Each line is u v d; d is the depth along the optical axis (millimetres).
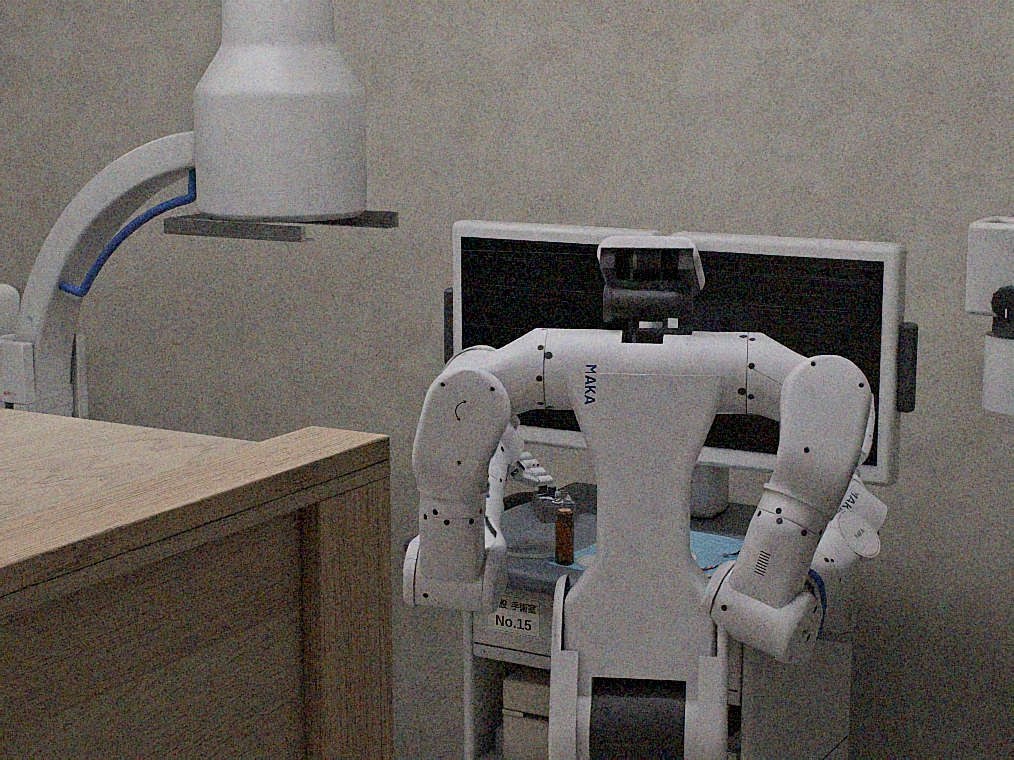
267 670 1259
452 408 2285
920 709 3409
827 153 3326
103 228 3523
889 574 3397
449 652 3923
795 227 3380
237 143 3149
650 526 2270
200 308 4113
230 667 1222
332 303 3930
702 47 3414
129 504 1136
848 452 2190
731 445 2983
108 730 1122
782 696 2930
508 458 2645
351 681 1318
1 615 1009
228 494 1175
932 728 3403
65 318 3631
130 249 4188
